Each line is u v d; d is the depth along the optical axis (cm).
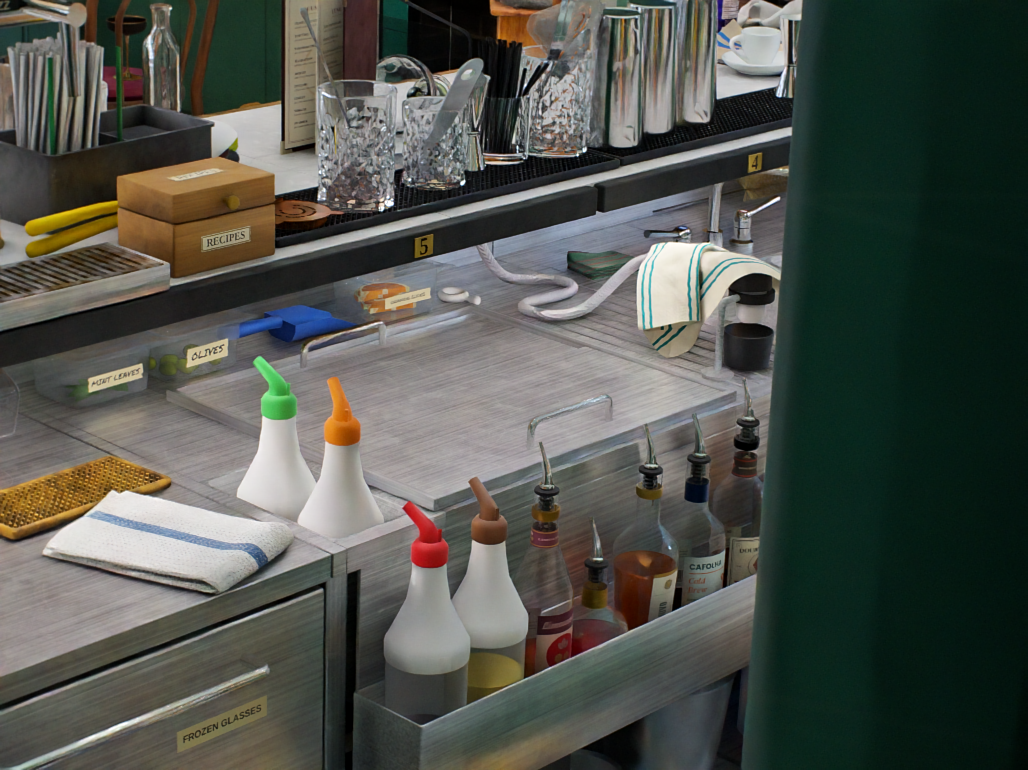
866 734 11.8
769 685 12.3
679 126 321.5
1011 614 11.0
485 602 252.3
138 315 242.9
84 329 238.0
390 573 251.0
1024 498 10.9
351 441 249.9
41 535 245.1
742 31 361.2
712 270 302.8
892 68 10.8
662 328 308.0
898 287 11.1
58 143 265.0
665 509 285.8
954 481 11.1
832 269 11.3
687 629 276.7
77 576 235.7
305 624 243.1
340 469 250.6
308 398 286.1
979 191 10.6
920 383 11.1
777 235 366.5
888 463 11.4
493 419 279.7
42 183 262.1
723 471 293.0
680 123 321.5
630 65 304.4
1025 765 11.2
